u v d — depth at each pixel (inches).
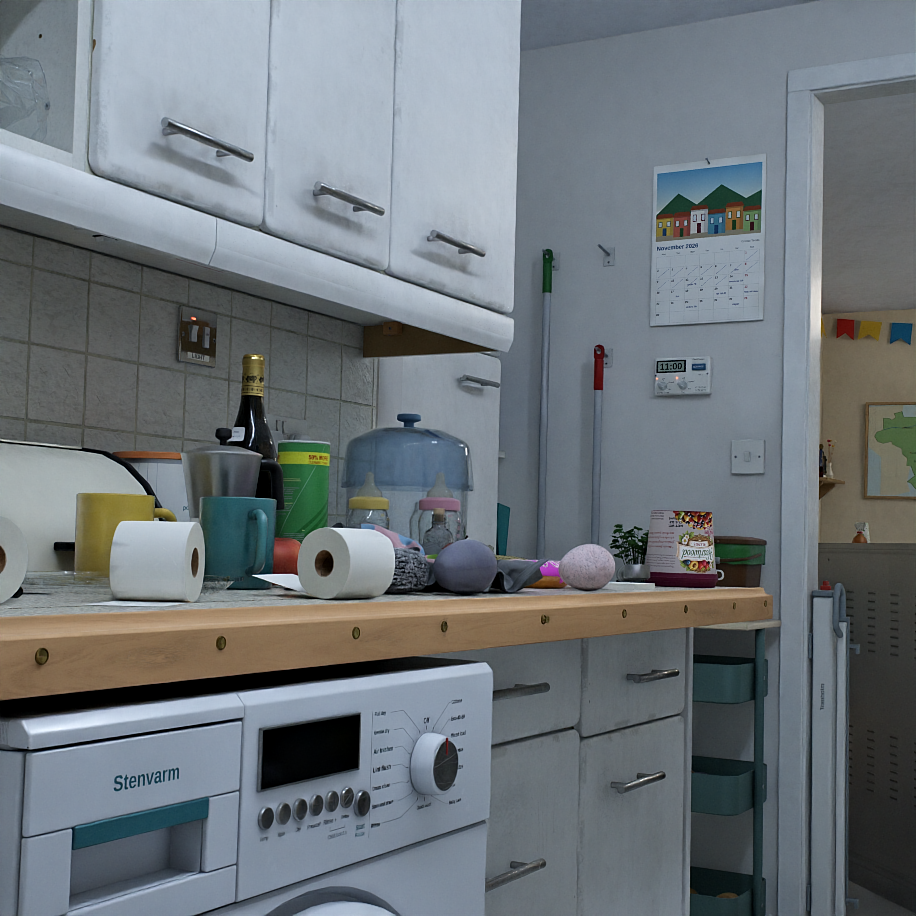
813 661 134.94
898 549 157.44
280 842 41.84
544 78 152.25
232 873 39.86
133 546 44.23
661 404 143.25
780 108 139.26
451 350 95.99
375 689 46.42
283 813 41.76
